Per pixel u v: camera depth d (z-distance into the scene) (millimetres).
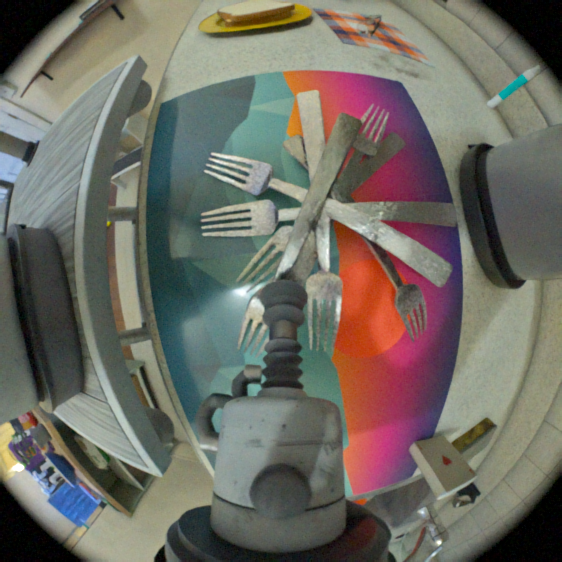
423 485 179
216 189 138
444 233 129
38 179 85
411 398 139
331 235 135
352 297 137
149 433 108
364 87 123
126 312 1127
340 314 138
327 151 102
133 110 133
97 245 98
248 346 143
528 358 124
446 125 119
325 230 118
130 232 1090
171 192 140
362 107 125
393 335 137
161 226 142
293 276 129
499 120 102
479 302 130
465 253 129
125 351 1152
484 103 103
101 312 98
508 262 95
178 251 142
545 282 109
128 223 1088
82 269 85
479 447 107
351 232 134
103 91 75
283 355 66
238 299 141
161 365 151
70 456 260
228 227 139
